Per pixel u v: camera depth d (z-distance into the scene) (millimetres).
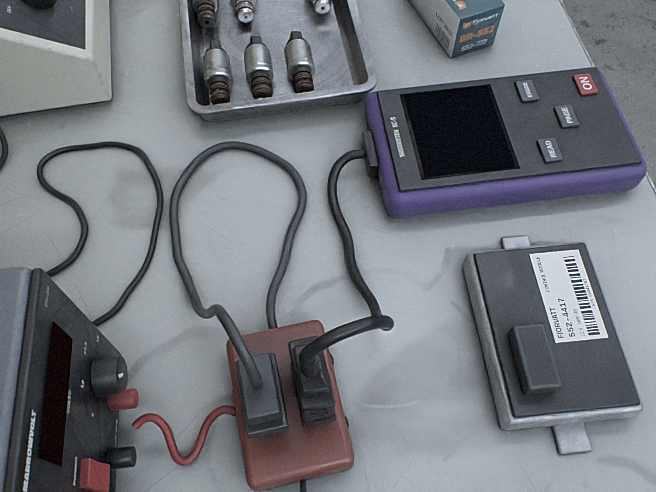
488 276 479
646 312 493
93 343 411
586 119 540
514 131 534
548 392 431
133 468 440
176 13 668
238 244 528
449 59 630
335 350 481
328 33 645
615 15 1917
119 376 398
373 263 517
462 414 455
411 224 535
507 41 642
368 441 447
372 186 555
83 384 384
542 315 463
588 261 484
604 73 1800
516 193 519
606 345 451
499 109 547
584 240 526
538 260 485
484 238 528
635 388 436
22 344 322
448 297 501
